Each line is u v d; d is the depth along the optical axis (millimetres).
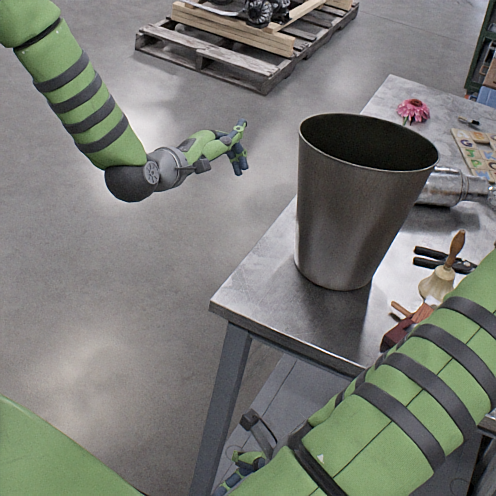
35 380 2023
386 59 4865
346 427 500
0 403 799
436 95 2222
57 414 1918
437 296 1304
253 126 3736
